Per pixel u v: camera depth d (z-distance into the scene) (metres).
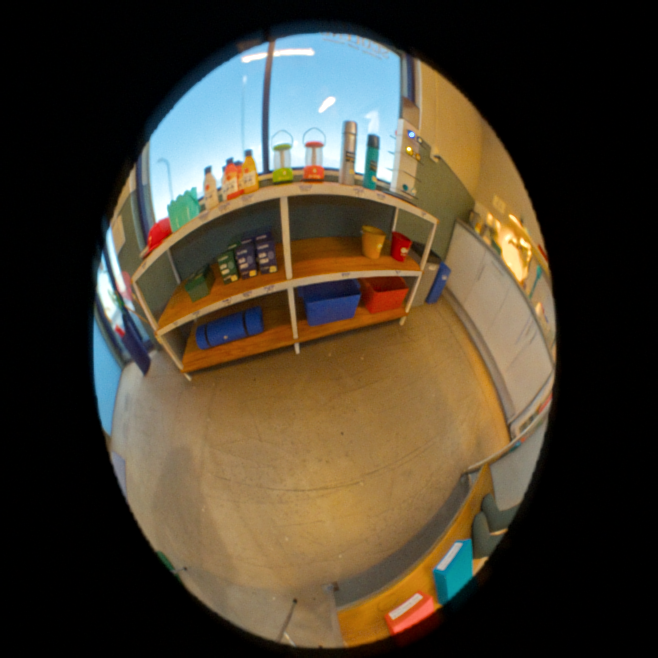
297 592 0.213
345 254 0.796
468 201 0.822
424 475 0.539
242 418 0.697
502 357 0.672
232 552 0.274
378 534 0.405
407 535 0.368
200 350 0.769
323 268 0.685
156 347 0.819
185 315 0.491
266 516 0.443
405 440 0.666
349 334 1.068
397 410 0.766
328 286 1.070
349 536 0.415
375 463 0.613
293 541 0.391
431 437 0.654
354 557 0.346
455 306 1.392
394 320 1.184
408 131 0.334
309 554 0.358
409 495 0.495
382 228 1.010
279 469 0.584
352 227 0.958
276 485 0.538
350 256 0.785
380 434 0.695
